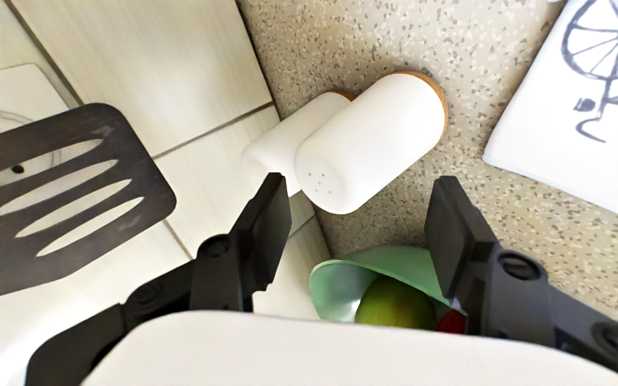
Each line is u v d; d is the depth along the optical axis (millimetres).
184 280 78
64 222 138
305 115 187
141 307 70
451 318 210
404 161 144
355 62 196
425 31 155
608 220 146
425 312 235
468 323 79
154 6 196
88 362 62
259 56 261
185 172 227
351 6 176
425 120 149
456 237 82
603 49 109
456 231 82
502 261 72
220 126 246
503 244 195
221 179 250
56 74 166
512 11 127
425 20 152
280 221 110
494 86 147
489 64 143
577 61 115
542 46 122
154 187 167
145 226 166
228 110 246
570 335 59
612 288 163
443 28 148
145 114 201
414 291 247
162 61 204
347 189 123
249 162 175
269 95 275
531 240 180
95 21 175
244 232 85
